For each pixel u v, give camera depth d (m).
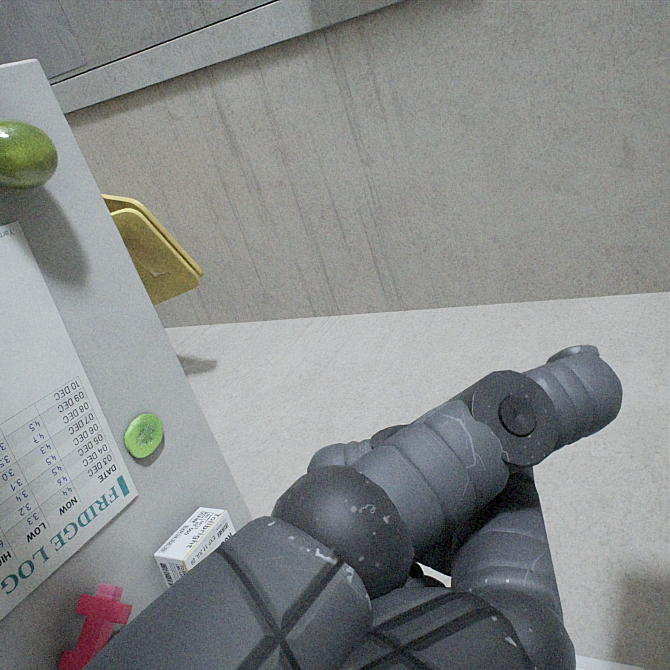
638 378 0.909
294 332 1.417
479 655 0.064
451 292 1.282
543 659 0.067
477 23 1.017
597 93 0.997
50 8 1.322
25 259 0.554
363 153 1.209
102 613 0.561
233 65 1.228
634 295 1.127
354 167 1.232
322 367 1.225
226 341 1.485
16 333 0.541
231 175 1.359
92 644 0.549
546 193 1.106
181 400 0.712
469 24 1.022
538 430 0.088
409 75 1.101
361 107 1.165
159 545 0.670
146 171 1.450
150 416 0.662
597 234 1.105
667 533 0.660
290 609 0.063
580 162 1.058
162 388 0.688
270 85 1.218
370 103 1.155
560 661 0.068
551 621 0.071
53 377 0.569
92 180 0.625
